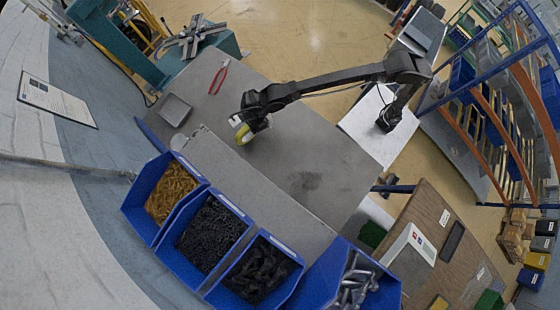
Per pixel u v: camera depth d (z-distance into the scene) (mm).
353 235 1348
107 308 110
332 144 812
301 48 1831
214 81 841
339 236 310
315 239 319
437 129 1572
